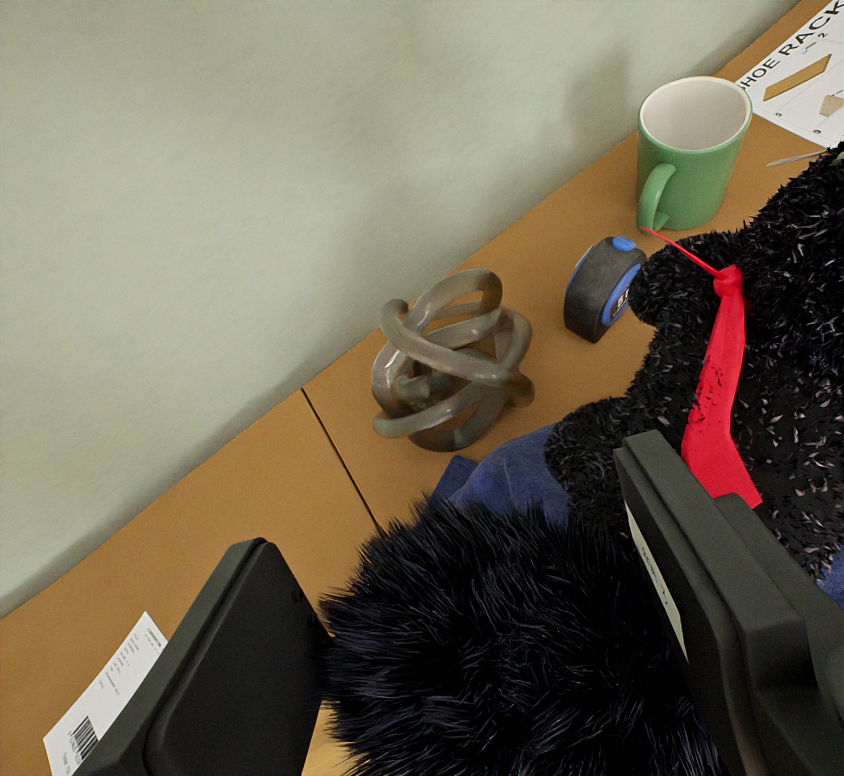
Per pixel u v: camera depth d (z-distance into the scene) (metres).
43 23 0.230
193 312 0.387
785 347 0.109
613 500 0.120
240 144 0.309
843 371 0.099
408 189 0.413
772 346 0.111
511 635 0.073
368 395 0.457
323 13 0.276
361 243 0.429
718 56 0.497
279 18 0.266
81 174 0.270
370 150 0.366
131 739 0.053
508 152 0.444
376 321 0.521
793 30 0.454
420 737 0.077
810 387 0.103
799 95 0.429
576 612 0.084
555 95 0.421
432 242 0.478
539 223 0.465
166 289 0.358
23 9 0.227
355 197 0.390
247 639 0.073
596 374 0.398
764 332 0.112
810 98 0.424
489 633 0.078
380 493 0.419
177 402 0.450
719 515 0.054
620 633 0.076
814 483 0.095
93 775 0.052
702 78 0.353
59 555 0.516
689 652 0.059
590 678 0.076
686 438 0.108
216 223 0.342
